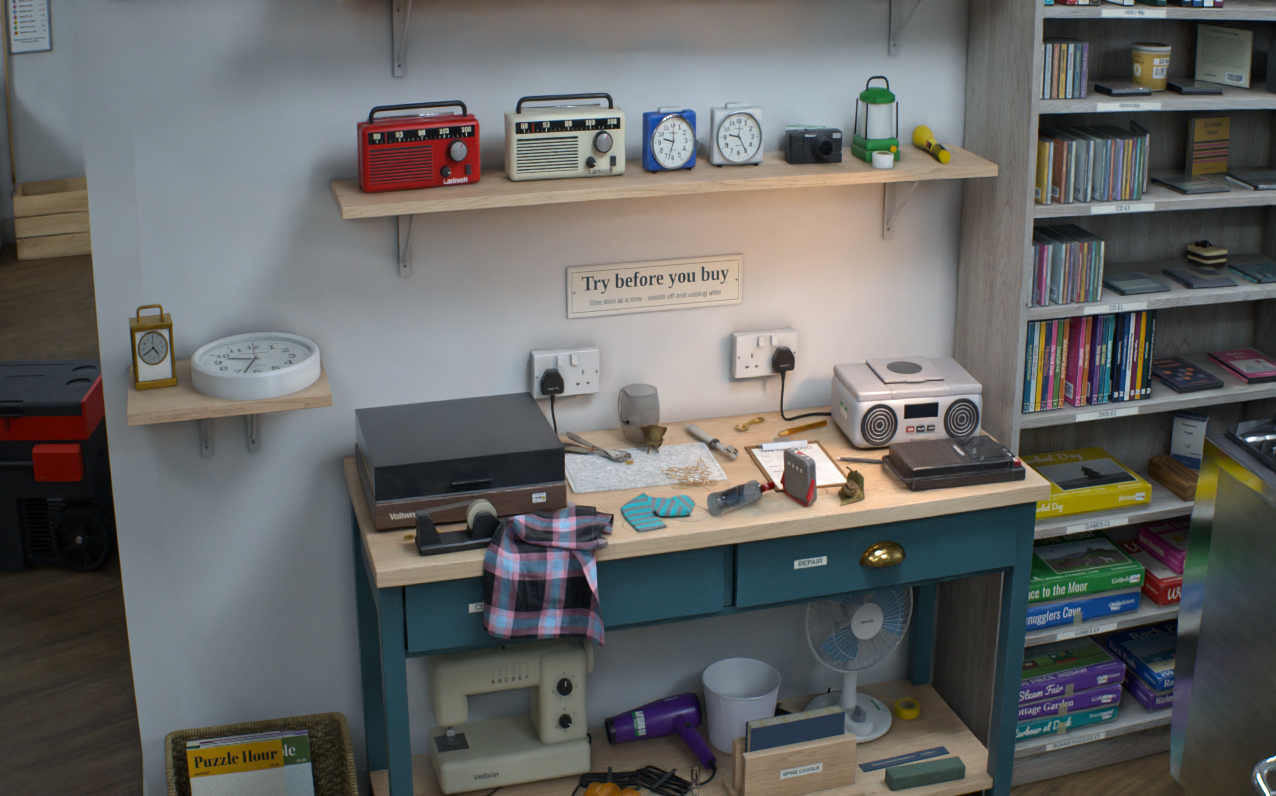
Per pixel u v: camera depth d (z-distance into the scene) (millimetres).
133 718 4067
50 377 4900
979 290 3639
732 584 3219
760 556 3197
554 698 3512
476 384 3484
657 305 3553
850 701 3760
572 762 3544
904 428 3479
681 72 3434
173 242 3212
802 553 3224
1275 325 3927
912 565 3309
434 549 2995
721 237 3560
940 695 3983
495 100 3333
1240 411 4073
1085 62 3392
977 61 3555
